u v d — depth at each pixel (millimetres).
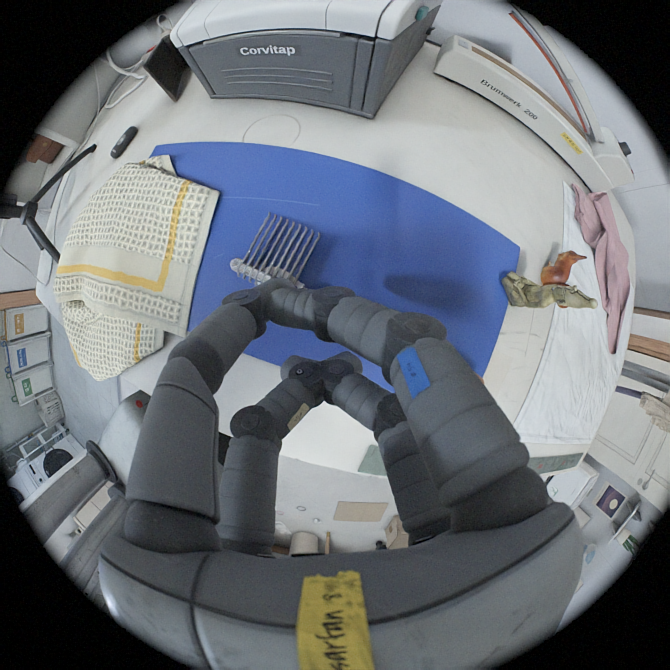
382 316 68
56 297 100
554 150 151
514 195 165
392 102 145
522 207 167
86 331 150
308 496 1065
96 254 122
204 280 165
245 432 73
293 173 154
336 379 98
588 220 160
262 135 148
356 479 1054
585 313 189
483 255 171
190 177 147
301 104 143
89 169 121
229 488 54
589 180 140
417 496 54
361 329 69
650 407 147
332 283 170
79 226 101
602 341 199
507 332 186
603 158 84
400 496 58
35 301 234
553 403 205
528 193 164
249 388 183
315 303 79
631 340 678
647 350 506
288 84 111
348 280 171
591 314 190
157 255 150
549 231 172
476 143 155
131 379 177
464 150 156
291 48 67
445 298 176
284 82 109
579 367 201
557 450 226
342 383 96
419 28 57
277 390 93
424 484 56
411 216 164
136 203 127
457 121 150
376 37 55
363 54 69
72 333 137
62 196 116
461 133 153
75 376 889
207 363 56
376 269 170
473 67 95
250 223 160
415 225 166
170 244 152
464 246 170
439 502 50
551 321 188
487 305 178
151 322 157
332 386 98
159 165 133
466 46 73
